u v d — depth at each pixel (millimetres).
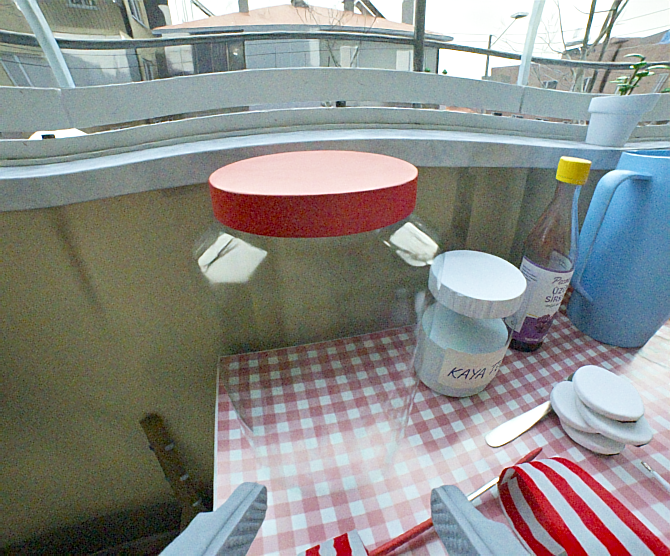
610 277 328
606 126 373
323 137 284
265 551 186
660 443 242
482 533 73
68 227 275
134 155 275
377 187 125
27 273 285
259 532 197
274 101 343
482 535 73
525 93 402
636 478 218
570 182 263
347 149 282
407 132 336
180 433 468
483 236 408
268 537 194
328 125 357
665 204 267
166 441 431
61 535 553
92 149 310
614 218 314
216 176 153
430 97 380
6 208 228
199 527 75
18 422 381
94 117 298
